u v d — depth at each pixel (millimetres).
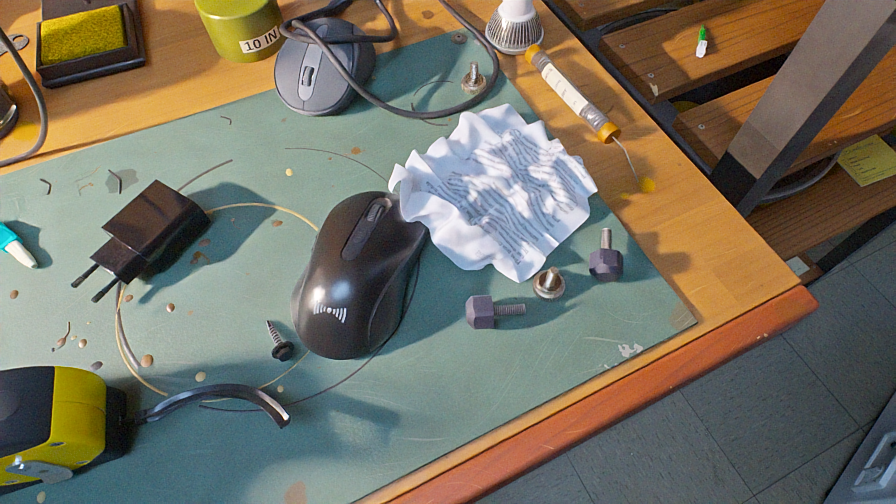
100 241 346
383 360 304
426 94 417
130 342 310
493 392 295
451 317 318
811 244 812
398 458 277
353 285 290
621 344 309
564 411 293
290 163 380
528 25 427
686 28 524
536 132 381
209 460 276
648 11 854
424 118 399
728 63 498
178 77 431
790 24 527
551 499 1077
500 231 327
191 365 303
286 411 289
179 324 316
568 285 329
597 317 318
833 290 1322
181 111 412
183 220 328
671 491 1085
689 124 457
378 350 307
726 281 334
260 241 346
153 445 280
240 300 324
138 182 372
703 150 451
